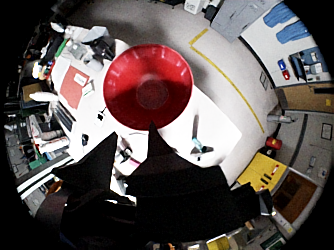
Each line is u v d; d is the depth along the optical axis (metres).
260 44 0.755
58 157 0.267
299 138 0.689
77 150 0.360
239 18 0.486
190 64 1.086
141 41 0.963
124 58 0.203
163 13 0.858
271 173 0.841
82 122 0.340
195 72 1.110
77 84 0.299
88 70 0.299
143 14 0.831
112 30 0.848
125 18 0.813
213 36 1.006
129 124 0.234
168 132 0.383
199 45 1.035
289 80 0.708
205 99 0.371
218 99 1.197
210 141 0.406
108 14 0.713
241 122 1.294
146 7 0.784
